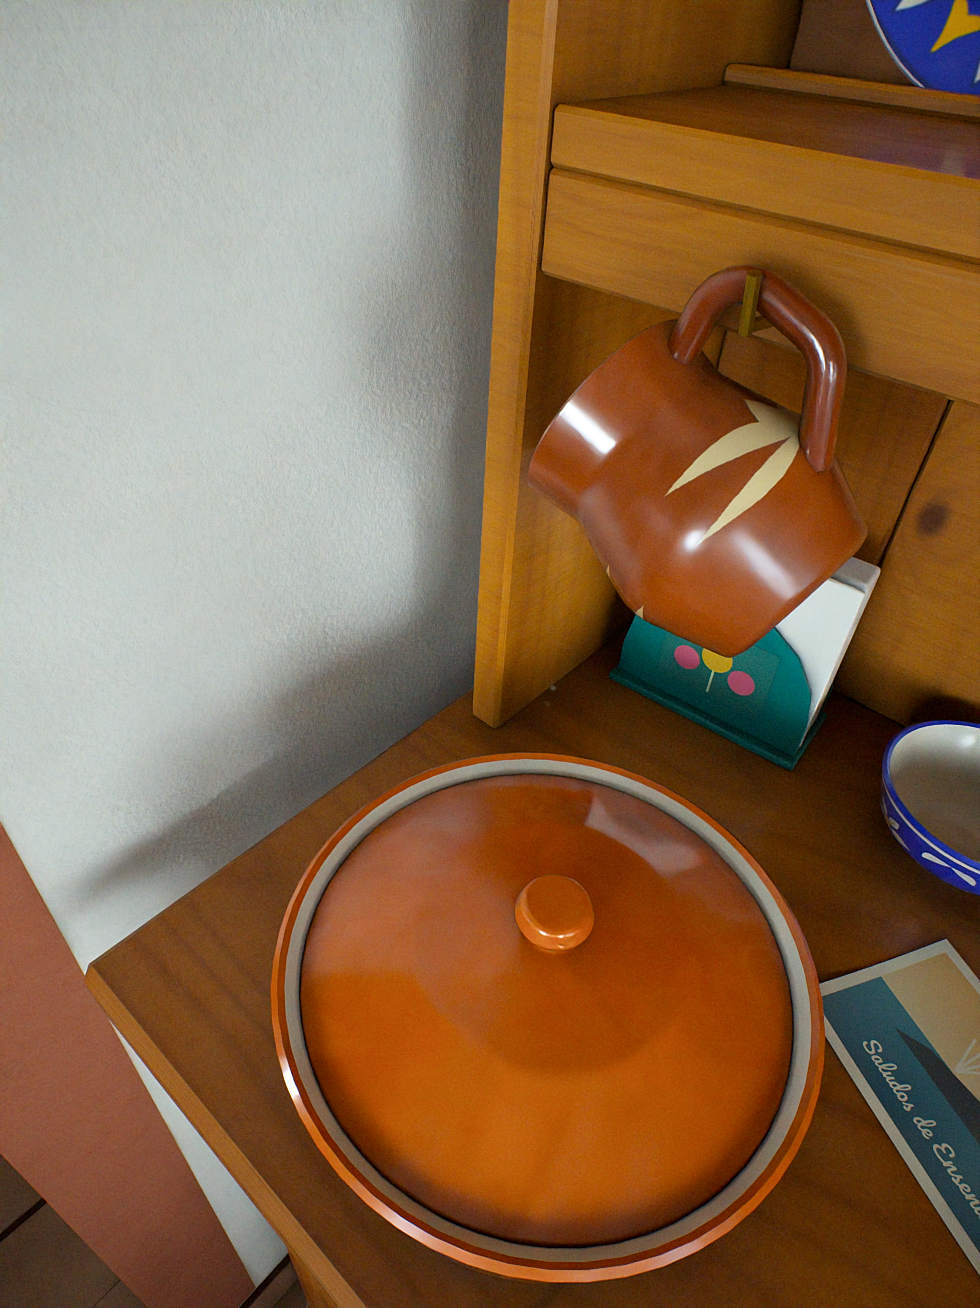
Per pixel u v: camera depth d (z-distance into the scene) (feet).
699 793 1.571
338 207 1.168
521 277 1.102
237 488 1.266
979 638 1.540
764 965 1.080
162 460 1.146
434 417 1.532
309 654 1.580
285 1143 1.081
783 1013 1.041
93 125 0.892
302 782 1.761
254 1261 2.908
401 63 1.136
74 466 1.054
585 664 1.838
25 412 0.978
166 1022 1.192
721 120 0.940
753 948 1.093
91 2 0.839
